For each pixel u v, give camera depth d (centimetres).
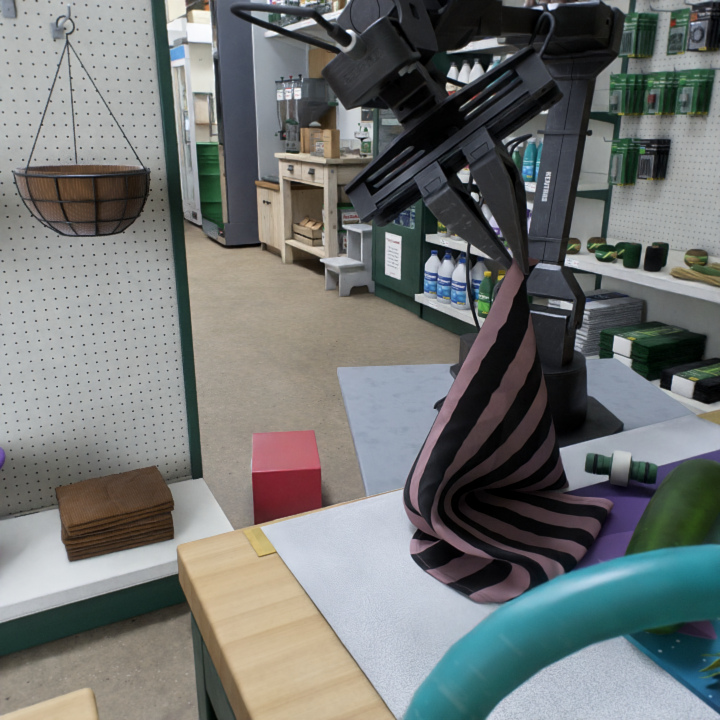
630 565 13.8
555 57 75.9
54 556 167.9
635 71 311.5
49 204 143.3
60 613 161.0
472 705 14.0
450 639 38.5
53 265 170.8
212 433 268.9
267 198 607.3
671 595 13.4
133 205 150.6
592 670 36.5
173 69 772.6
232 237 650.7
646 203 315.7
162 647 160.4
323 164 489.2
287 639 38.8
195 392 195.7
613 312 309.4
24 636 158.7
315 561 45.3
